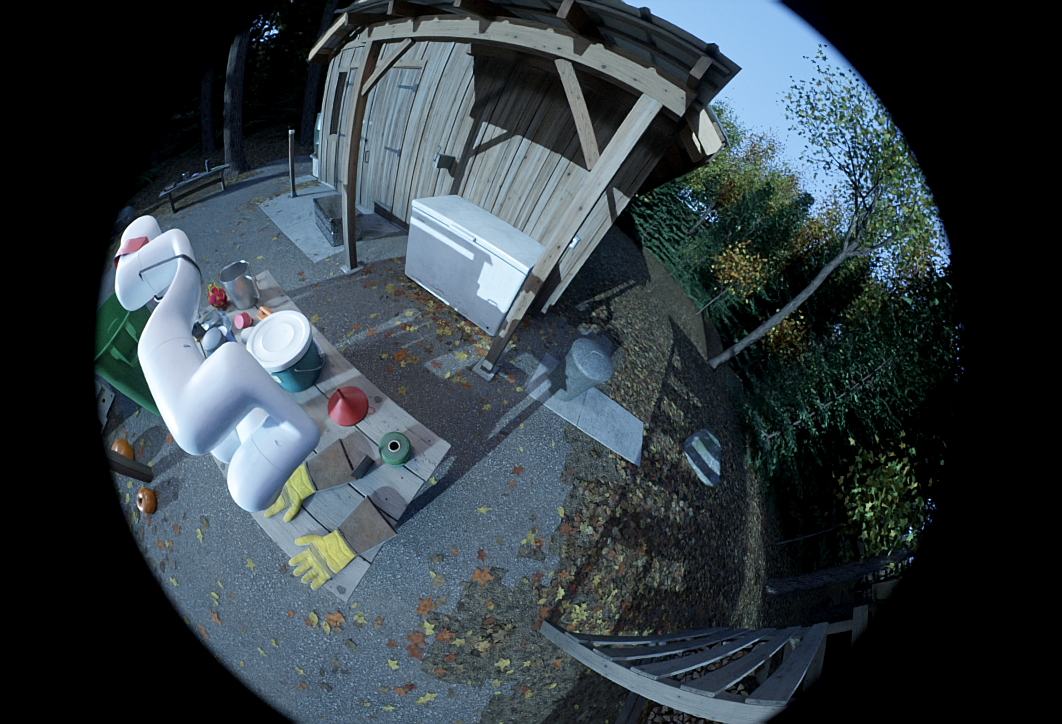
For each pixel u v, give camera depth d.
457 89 1.187
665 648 0.508
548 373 2.173
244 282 0.431
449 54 0.906
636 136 0.549
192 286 0.083
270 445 0.159
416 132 1.571
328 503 0.401
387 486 0.515
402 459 0.509
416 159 1.790
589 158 0.687
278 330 0.409
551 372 2.072
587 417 2.068
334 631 0.382
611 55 0.351
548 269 1.061
